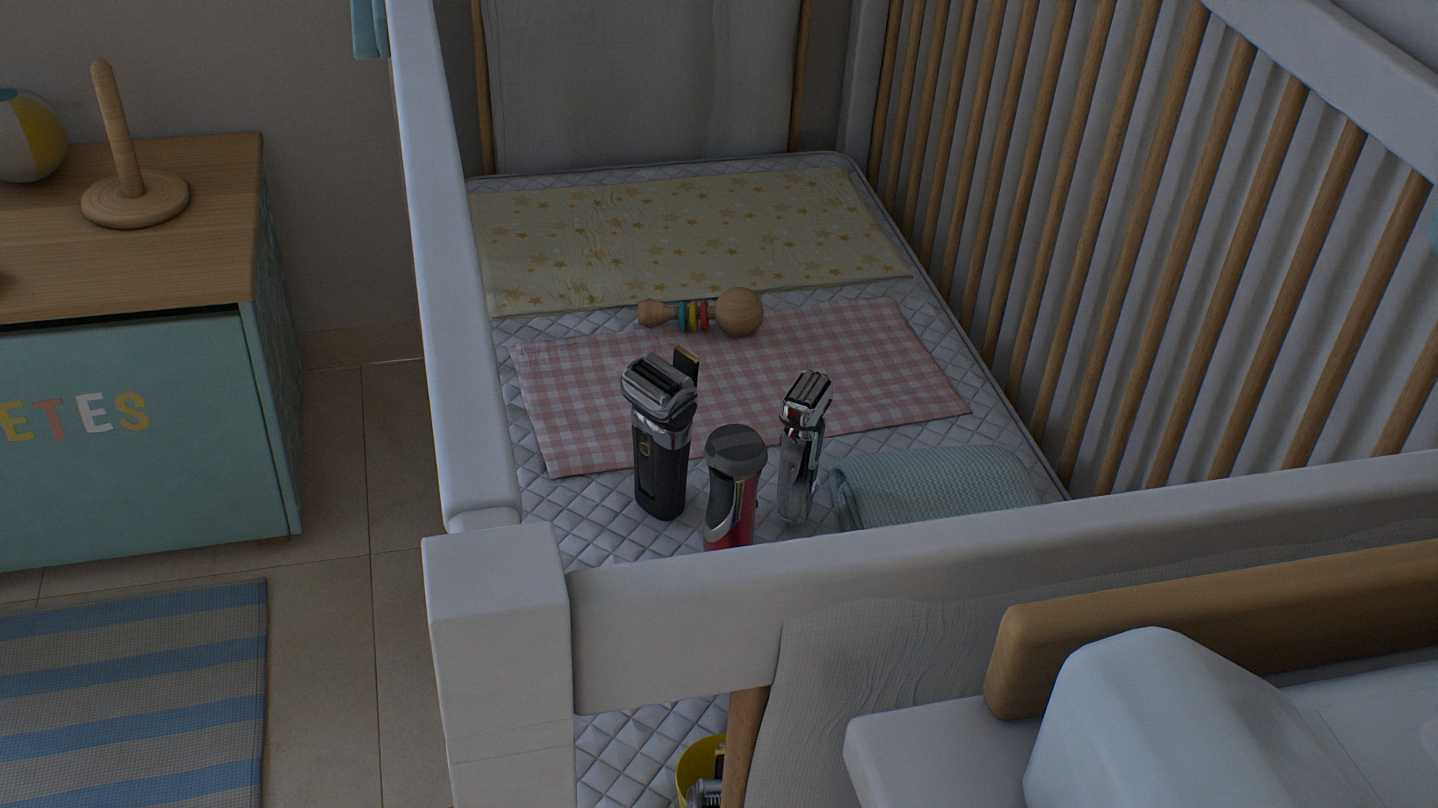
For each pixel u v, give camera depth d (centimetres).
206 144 165.1
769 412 134.3
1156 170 110.2
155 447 152.8
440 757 145.6
